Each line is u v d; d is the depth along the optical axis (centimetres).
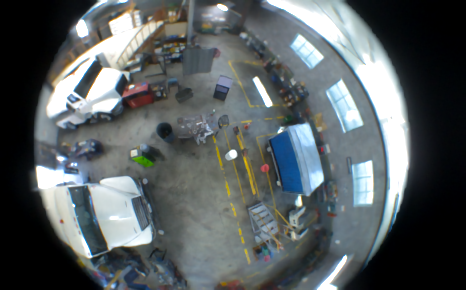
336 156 373.8
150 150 314.5
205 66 484.0
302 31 298.6
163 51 447.8
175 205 359.0
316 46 285.4
